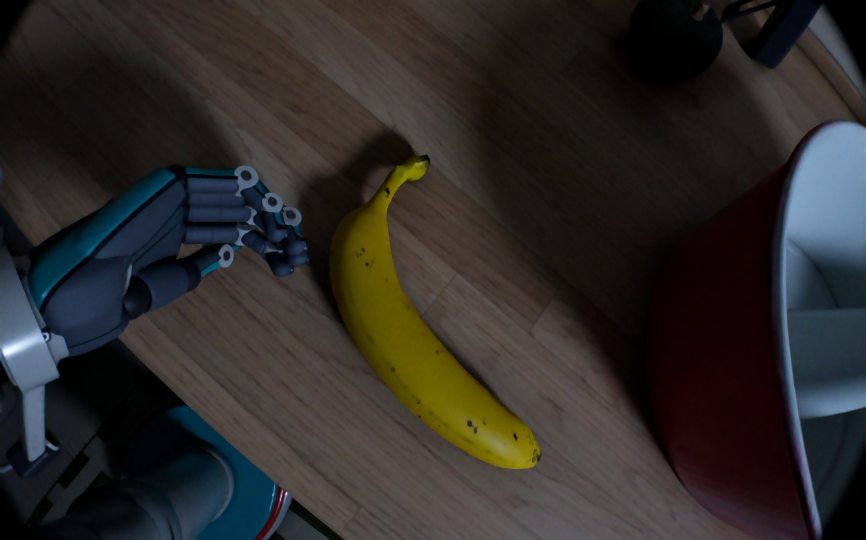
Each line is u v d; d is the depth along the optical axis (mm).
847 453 257
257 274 215
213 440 841
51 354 108
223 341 204
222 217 173
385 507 201
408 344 191
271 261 187
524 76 284
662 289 248
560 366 237
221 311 207
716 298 192
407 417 214
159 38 236
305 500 194
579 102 288
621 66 307
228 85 237
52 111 211
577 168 274
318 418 205
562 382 235
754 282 168
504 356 232
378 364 193
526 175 264
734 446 174
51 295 104
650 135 295
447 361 197
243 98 237
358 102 252
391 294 199
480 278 240
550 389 233
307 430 202
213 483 714
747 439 165
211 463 766
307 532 965
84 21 228
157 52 233
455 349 227
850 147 212
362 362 216
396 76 262
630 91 302
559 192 266
